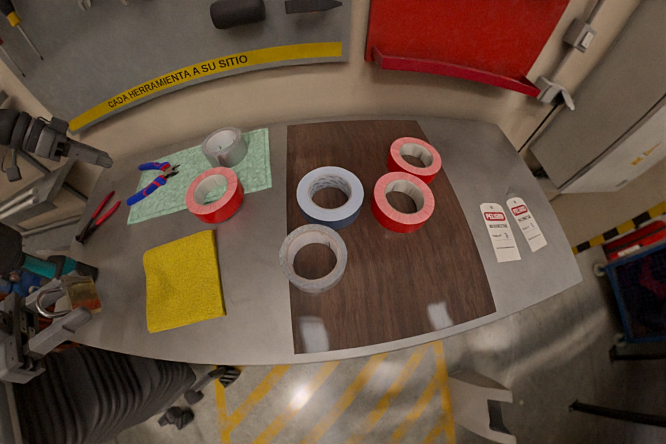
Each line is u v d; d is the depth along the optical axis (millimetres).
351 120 516
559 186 554
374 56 351
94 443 252
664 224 401
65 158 391
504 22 259
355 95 480
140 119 402
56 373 243
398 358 1022
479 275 335
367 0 268
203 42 283
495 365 958
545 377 868
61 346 727
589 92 335
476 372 870
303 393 940
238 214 390
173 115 429
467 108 519
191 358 271
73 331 135
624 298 837
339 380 974
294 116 521
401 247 360
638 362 691
